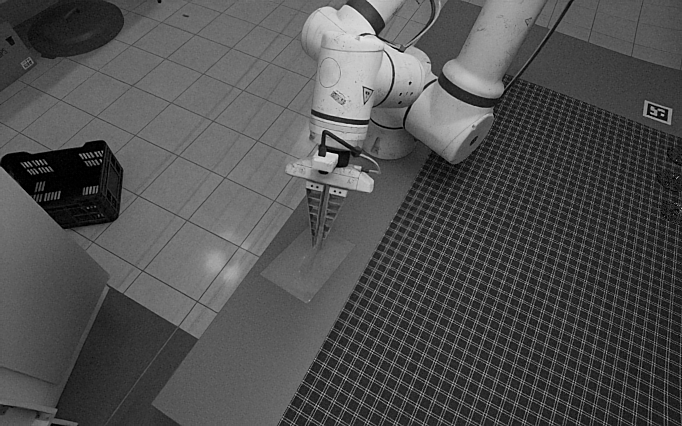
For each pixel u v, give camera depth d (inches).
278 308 39.16
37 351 49.72
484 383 35.80
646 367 36.65
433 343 37.61
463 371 36.32
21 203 44.38
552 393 35.37
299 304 39.41
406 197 46.66
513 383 35.82
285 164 85.43
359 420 34.02
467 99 37.29
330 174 27.21
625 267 42.25
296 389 35.28
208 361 36.42
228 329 38.00
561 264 42.33
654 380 36.05
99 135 88.77
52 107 93.40
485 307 39.62
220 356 36.67
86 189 80.83
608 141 52.17
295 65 103.17
